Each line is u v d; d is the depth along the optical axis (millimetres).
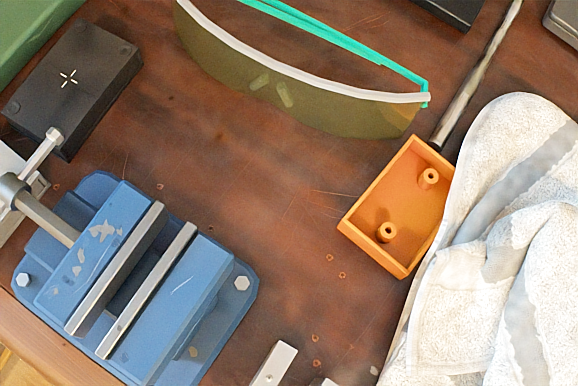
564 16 366
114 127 324
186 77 340
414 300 297
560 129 328
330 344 293
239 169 322
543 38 379
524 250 286
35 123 299
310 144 331
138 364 215
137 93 333
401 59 358
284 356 250
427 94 287
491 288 283
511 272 285
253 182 320
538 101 329
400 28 367
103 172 303
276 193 319
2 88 322
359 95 285
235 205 315
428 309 276
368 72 352
